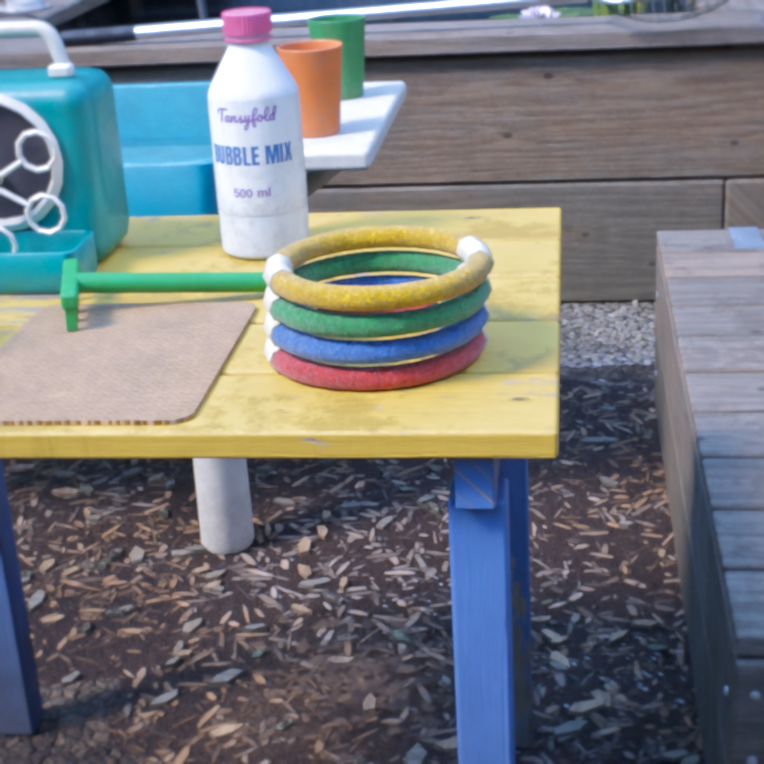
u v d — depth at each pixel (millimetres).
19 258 1111
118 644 1632
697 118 2449
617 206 2522
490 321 1019
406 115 2504
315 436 855
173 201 1610
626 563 1737
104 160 1166
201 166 1596
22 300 1113
